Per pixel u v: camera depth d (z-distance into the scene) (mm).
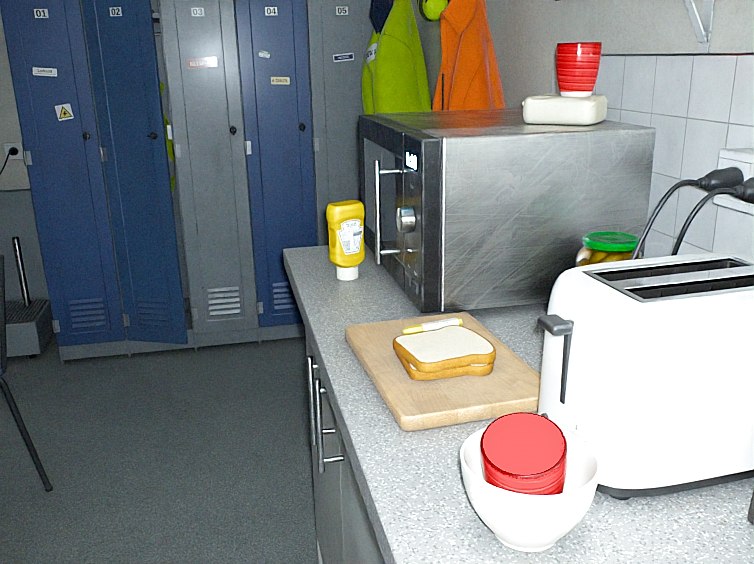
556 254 1146
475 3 1721
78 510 2184
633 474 658
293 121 3118
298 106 3102
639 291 682
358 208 1320
